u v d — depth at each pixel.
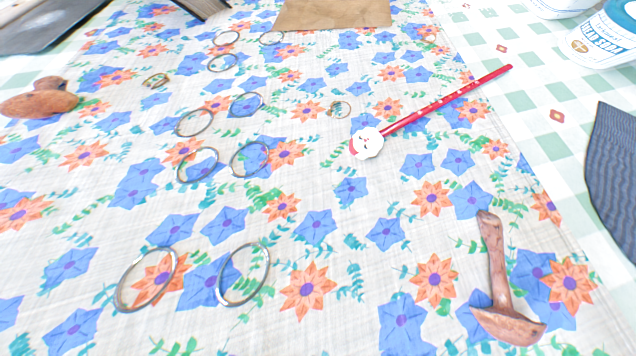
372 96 0.222
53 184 0.164
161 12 0.305
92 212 0.154
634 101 0.227
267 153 0.180
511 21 0.312
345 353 0.116
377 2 0.322
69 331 0.119
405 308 0.127
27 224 0.149
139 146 0.184
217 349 0.116
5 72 0.233
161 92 0.220
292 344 0.118
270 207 0.158
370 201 0.162
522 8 0.334
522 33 0.295
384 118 0.206
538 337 0.106
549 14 0.300
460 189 0.168
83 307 0.125
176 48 0.260
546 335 0.122
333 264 0.139
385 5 0.319
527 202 0.163
